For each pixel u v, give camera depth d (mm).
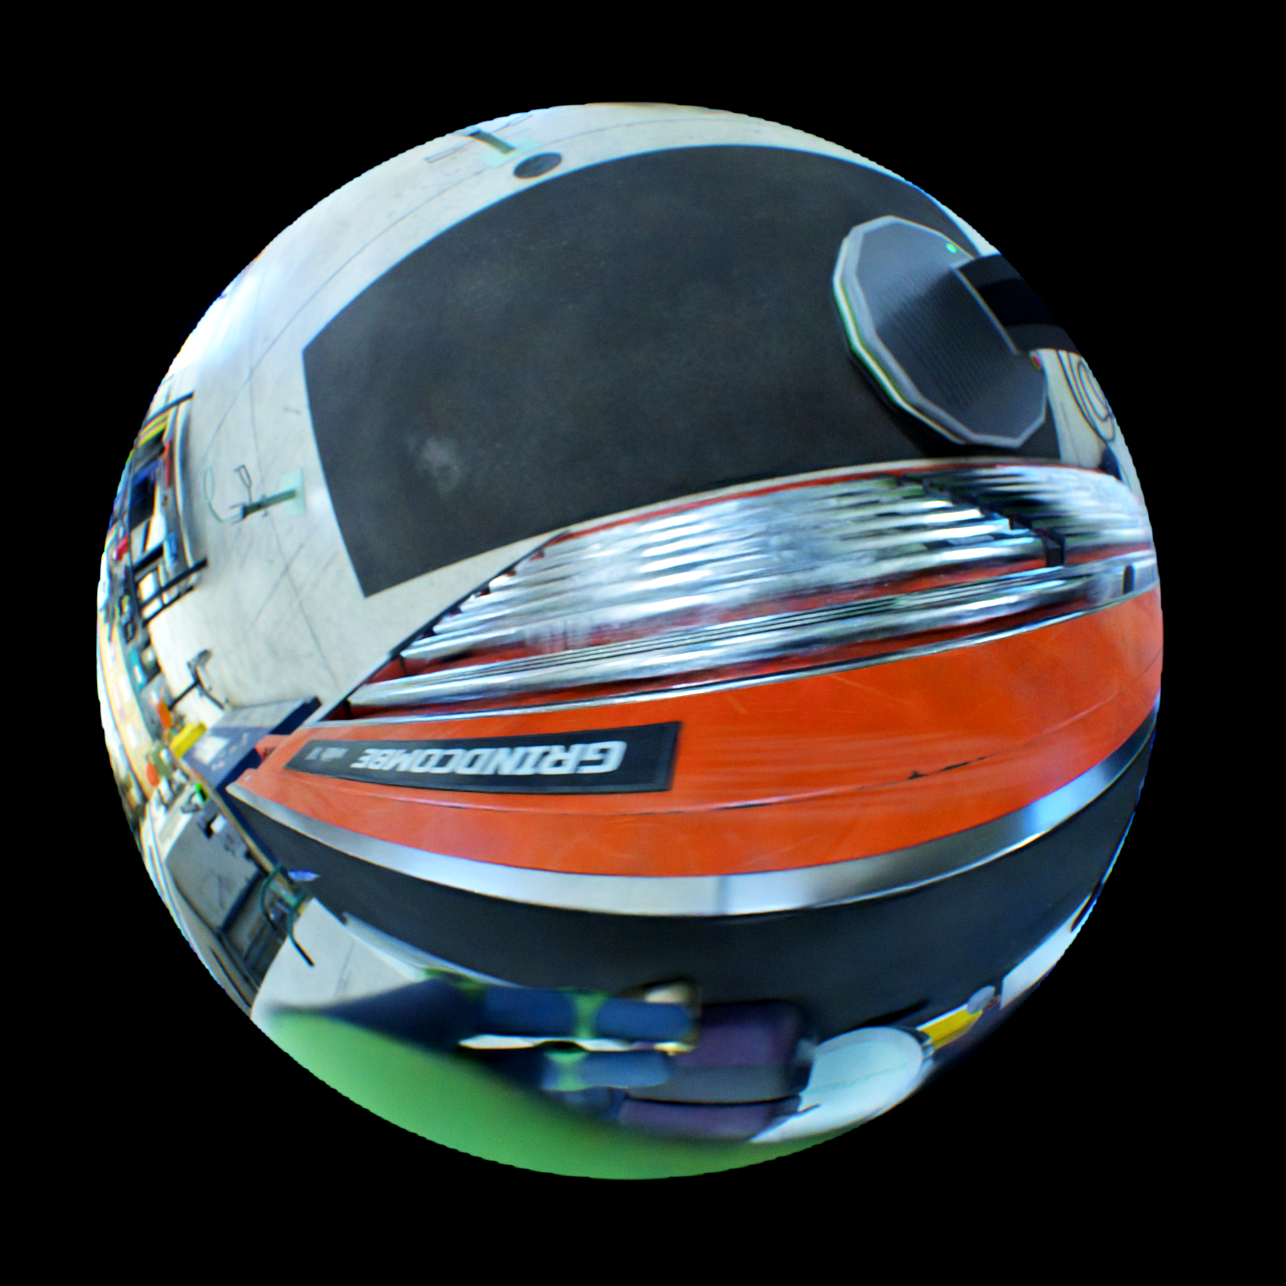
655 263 768
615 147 512
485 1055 54
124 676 2626
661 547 563
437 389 1038
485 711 232
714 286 774
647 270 782
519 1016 65
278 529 1438
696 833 120
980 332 441
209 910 1689
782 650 241
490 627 431
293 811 178
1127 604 92
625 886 108
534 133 433
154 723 3579
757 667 248
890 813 99
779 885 93
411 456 1156
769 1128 57
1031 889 70
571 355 938
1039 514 282
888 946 90
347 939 1076
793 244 648
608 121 386
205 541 1683
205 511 1564
